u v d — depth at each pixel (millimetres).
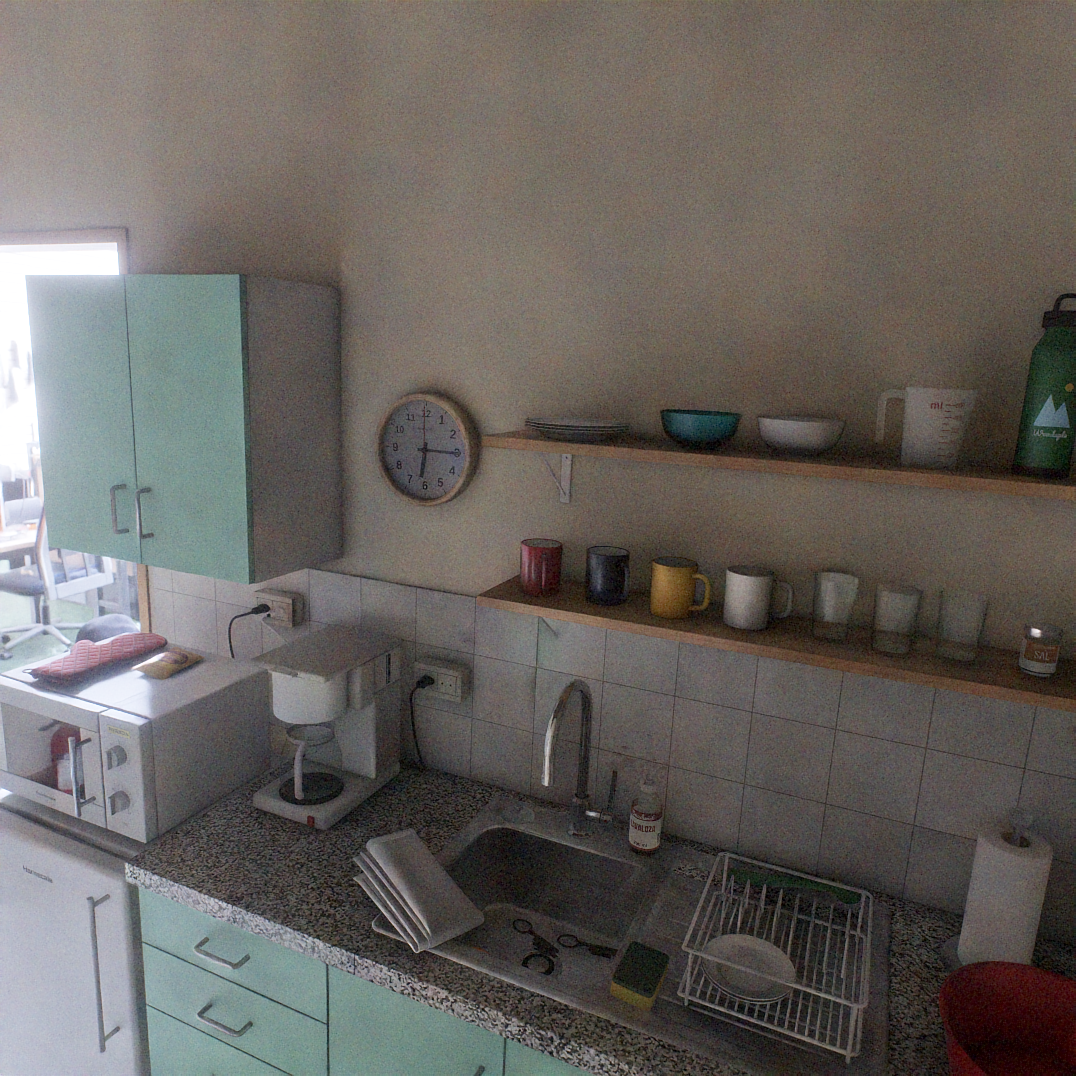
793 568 1464
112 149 1955
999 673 1229
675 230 1445
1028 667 1218
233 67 1770
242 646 2055
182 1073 1560
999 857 1232
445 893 1377
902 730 1426
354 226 1715
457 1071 1263
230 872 1470
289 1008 1400
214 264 1888
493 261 1599
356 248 1723
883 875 1485
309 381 1700
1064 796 1339
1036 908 1233
